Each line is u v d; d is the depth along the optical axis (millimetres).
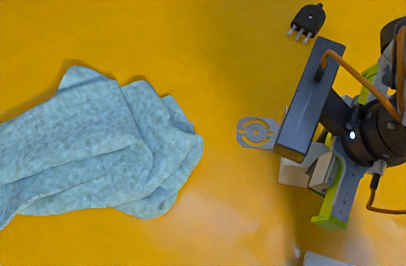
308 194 599
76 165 589
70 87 646
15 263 568
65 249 574
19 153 599
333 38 709
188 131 630
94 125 600
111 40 717
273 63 691
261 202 596
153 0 752
